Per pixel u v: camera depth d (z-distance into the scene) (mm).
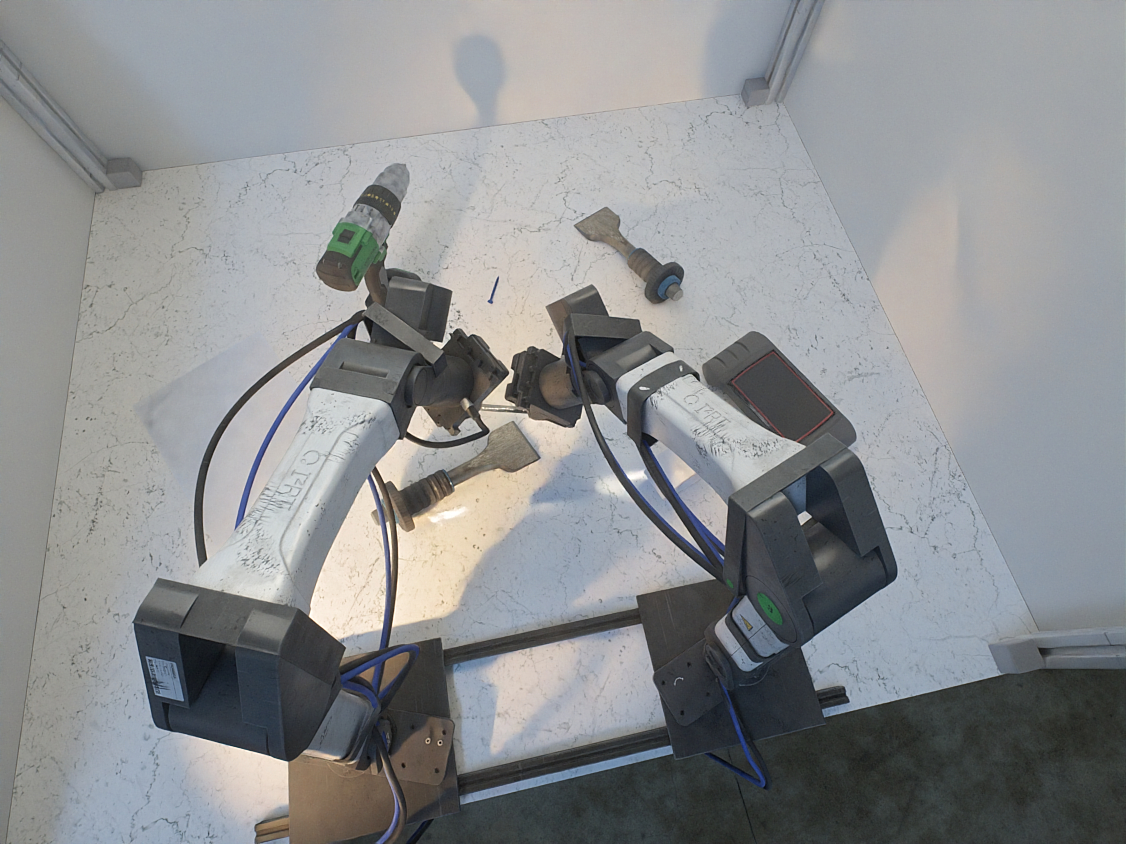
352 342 497
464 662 780
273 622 345
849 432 880
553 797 1345
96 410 909
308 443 428
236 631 341
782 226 1078
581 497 871
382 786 700
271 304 991
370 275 853
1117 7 585
